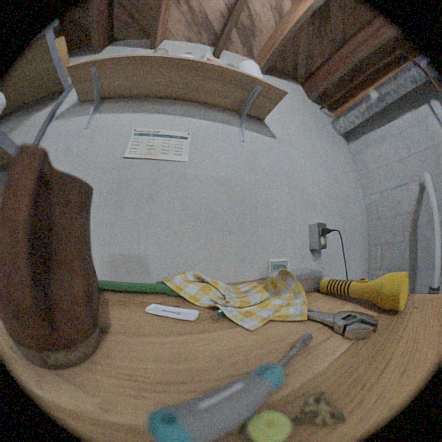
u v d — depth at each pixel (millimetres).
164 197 426
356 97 719
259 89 433
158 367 90
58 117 297
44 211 62
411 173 486
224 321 199
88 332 78
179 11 314
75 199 91
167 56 280
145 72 323
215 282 325
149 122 438
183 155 461
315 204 642
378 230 784
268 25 428
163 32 437
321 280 293
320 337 123
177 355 113
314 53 567
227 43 619
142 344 120
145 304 238
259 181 545
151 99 451
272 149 600
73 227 89
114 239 360
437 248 217
